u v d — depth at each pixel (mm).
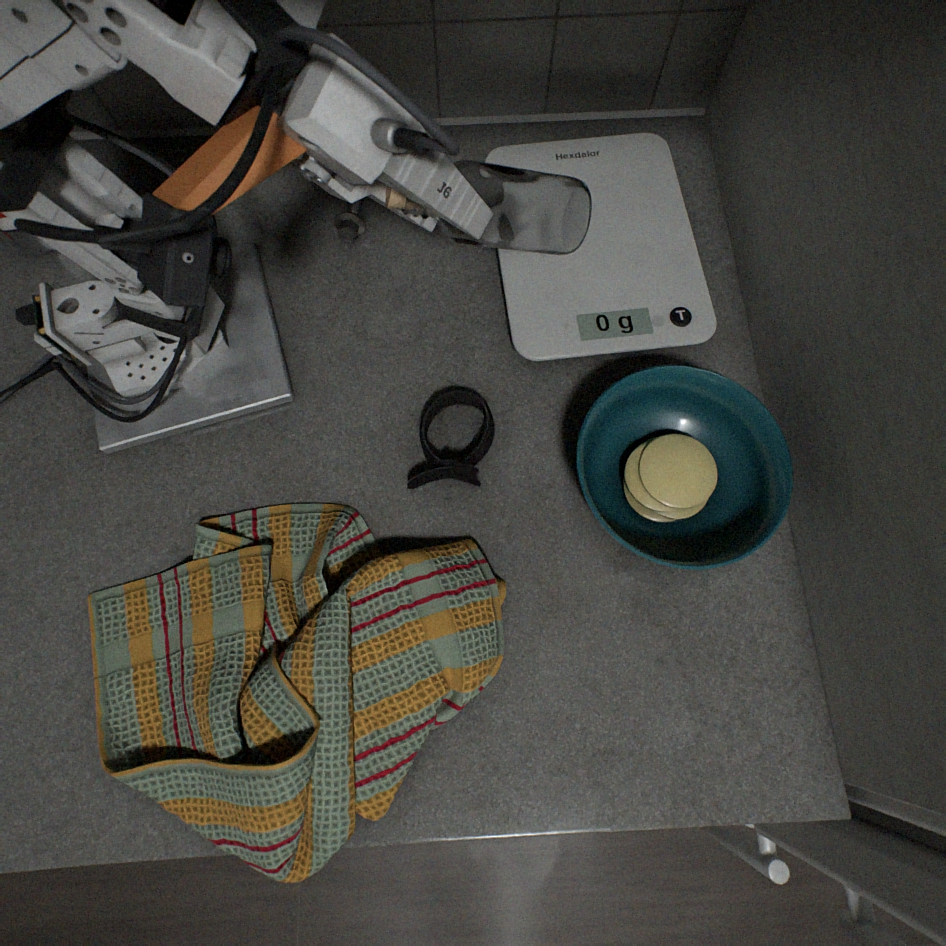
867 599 399
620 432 496
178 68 224
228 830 408
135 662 456
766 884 1197
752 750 442
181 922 1177
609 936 1171
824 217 425
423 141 223
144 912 1182
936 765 348
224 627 447
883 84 363
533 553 484
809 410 455
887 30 359
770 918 1181
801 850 519
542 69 562
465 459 479
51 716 448
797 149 454
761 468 468
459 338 539
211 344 506
